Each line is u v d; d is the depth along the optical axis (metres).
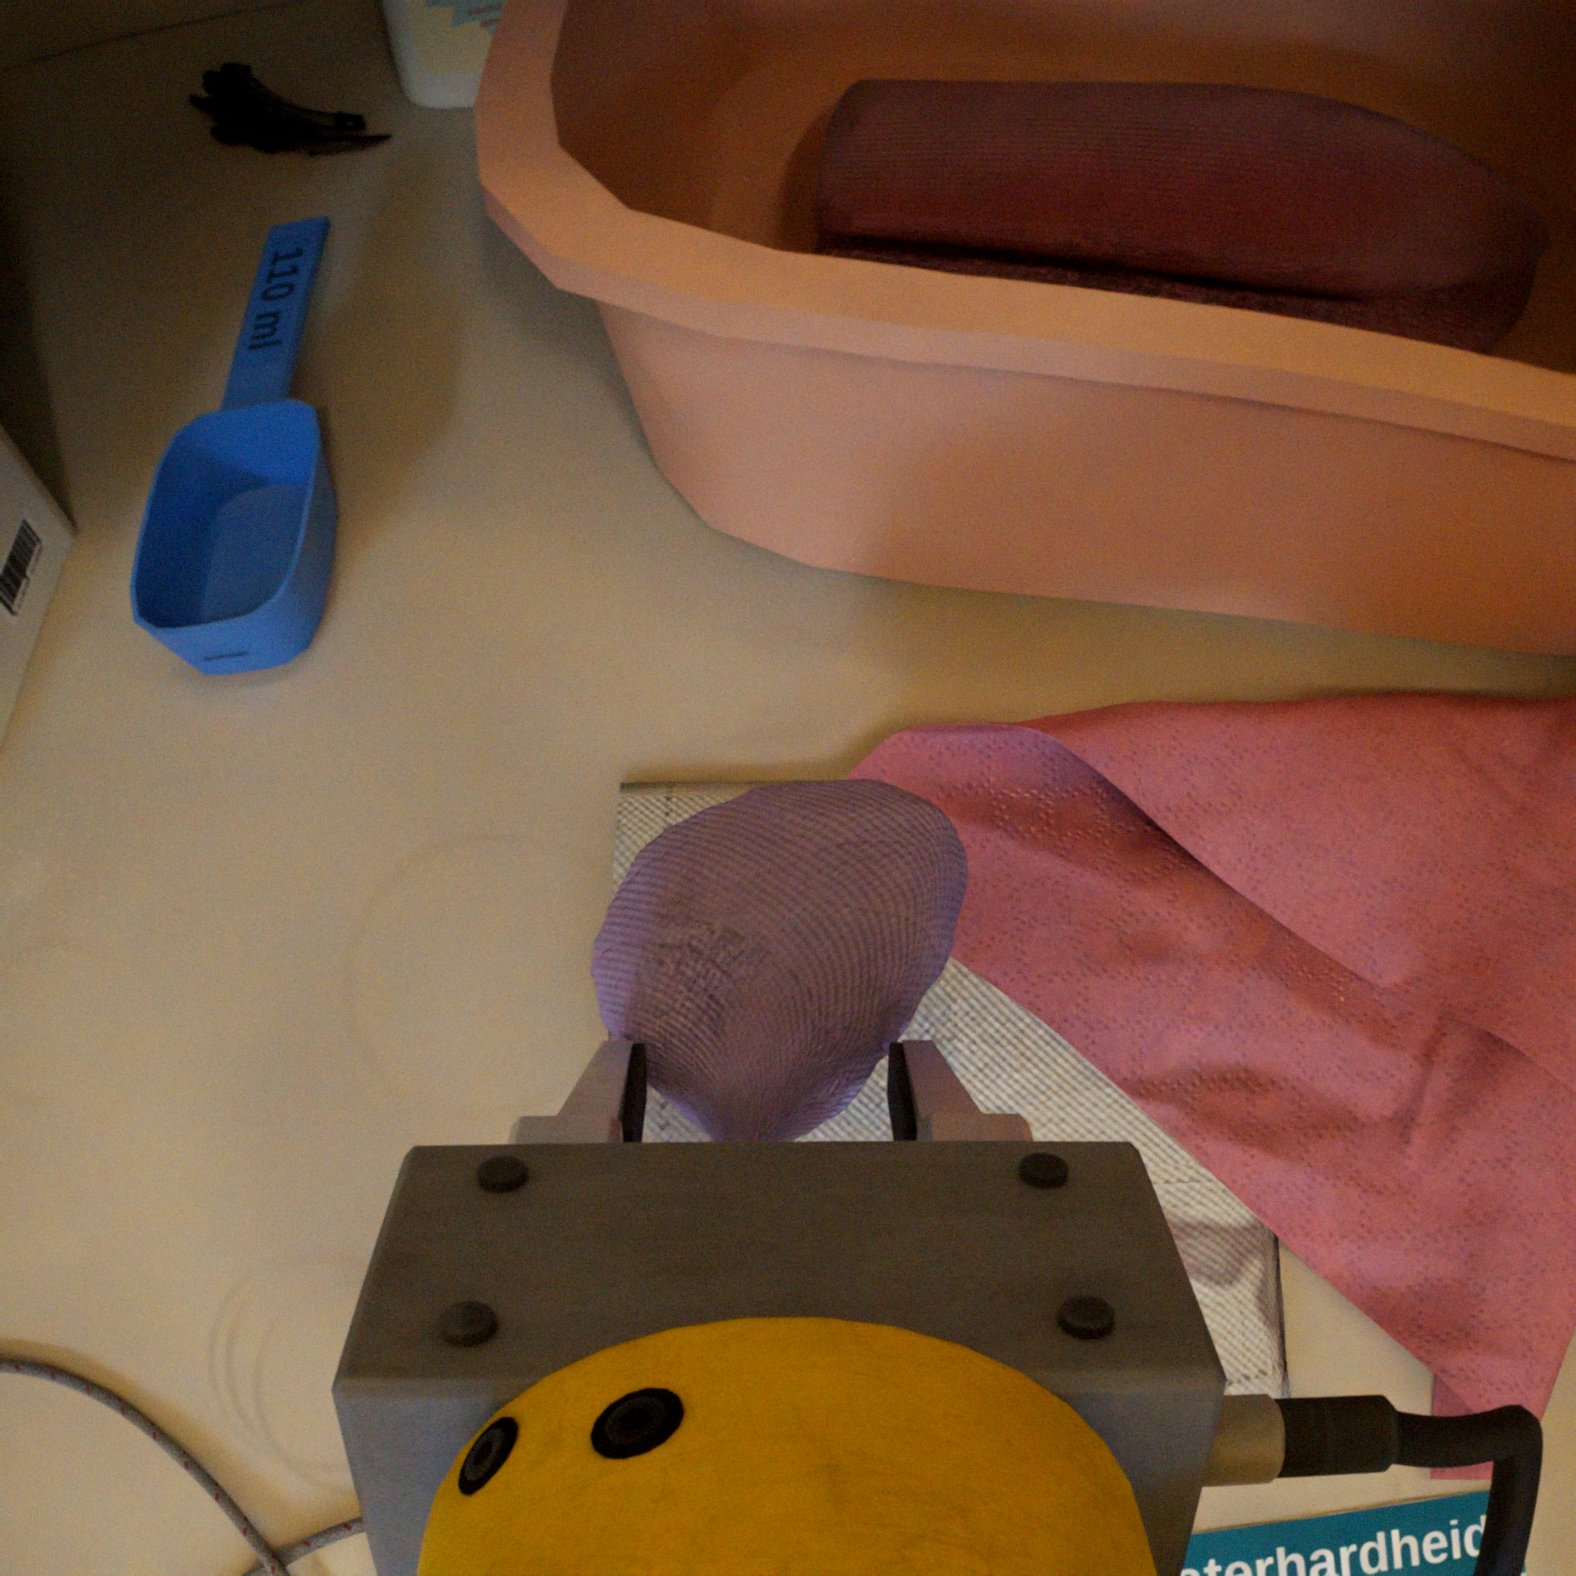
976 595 0.365
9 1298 0.324
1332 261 0.321
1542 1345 0.332
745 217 0.371
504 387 0.362
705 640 0.357
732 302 0.224
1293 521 0.309
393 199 0.368
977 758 0.349
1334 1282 0.346
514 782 0.349
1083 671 0.365
